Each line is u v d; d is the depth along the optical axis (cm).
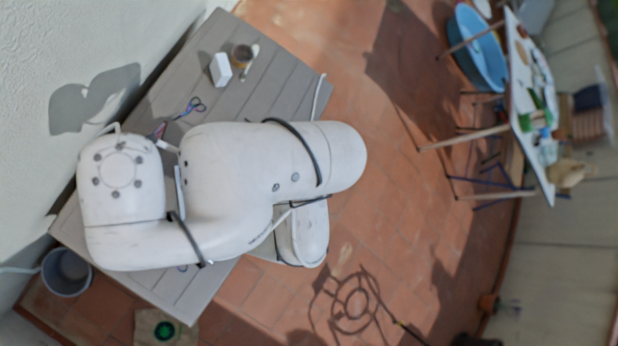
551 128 66.6
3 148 41.6
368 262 134.2
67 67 43.1
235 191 21.5
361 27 145.4
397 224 135.8
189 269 78.2
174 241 21.5
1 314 112.0
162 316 131.4
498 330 110.3
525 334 86.4
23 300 131.9
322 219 30.3
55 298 132.1
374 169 138.1
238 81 82.3
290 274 133.6
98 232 22.2
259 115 81.6
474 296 132.1
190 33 99.9
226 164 21.7
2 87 32.2
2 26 25.2
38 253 109.3
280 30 143.6
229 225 21.4
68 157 72.7
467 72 141.6
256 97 82.0
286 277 133.5
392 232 135.5
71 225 78.9
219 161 21.9
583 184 72.1
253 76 82.5
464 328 130.2
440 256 134.5
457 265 134.0
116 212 21.6
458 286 132.8
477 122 142.6
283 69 82.9
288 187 22.8
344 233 135.3
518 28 69.6
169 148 27.4
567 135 61.1
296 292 133.0
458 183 138.4
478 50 144.3
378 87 142.1
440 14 150.2
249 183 21.5
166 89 81.9
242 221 21.3
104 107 72.7
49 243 117.1
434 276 133.5
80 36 39.9
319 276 133.6
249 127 23.1
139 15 52.1
